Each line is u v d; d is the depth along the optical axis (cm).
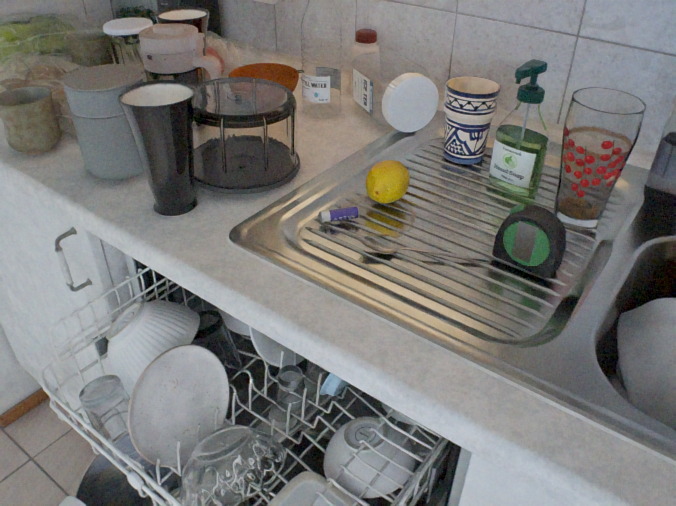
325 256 67.1
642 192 77.7
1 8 115.4
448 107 81.7
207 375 80.1
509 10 91.0
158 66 85.9
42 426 153.5
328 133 92.2
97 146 75.1
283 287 61.2
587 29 85.3
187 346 76.3
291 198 75.1
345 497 66.3
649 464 44.1
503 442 46.0
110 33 102.4
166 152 66.4
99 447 72.9
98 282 88.2
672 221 71.9
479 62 98.2
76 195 76.1
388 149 87.3
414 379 51.1
